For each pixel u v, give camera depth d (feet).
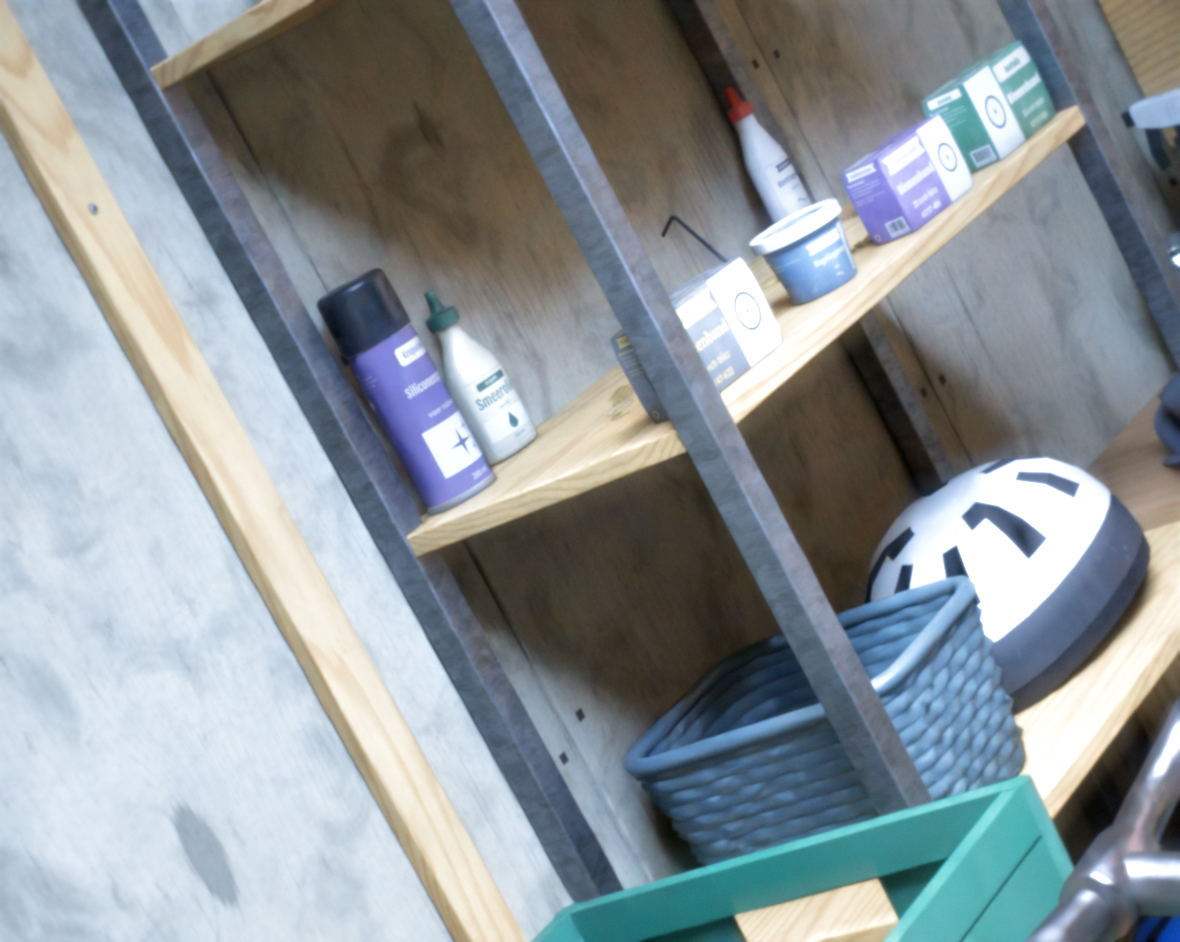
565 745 6.454
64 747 5.413
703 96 7.573
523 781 6.243
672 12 7.576
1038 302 8.559
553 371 6.794
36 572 5.481
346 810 5.902
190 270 6.008
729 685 6.719
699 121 7.527
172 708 5.636
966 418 8.082
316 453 6.131
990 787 5.018
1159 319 7.200
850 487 7.565
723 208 7.496
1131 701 6.468
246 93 6.285
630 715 6.649
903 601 6.460
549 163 5.521
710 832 6.295
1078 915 3.987
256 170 6.240
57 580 5.514
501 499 5.951
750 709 6.730
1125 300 8.959
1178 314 7.167
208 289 6.031
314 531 6.061
